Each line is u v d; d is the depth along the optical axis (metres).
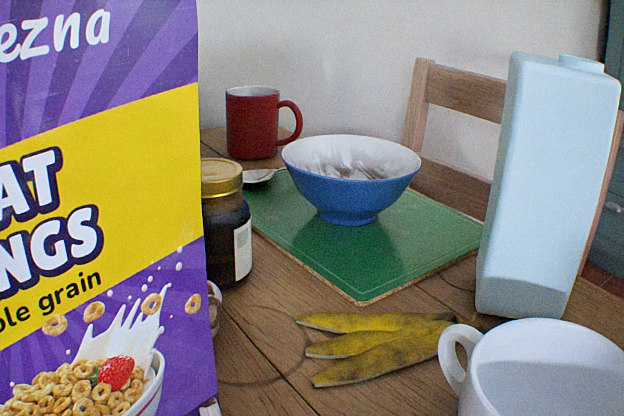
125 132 0.182
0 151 0.141
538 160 0.329
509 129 0.334
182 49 0.191
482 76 0.785
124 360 0.212
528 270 0.363
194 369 0.255
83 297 0.185
